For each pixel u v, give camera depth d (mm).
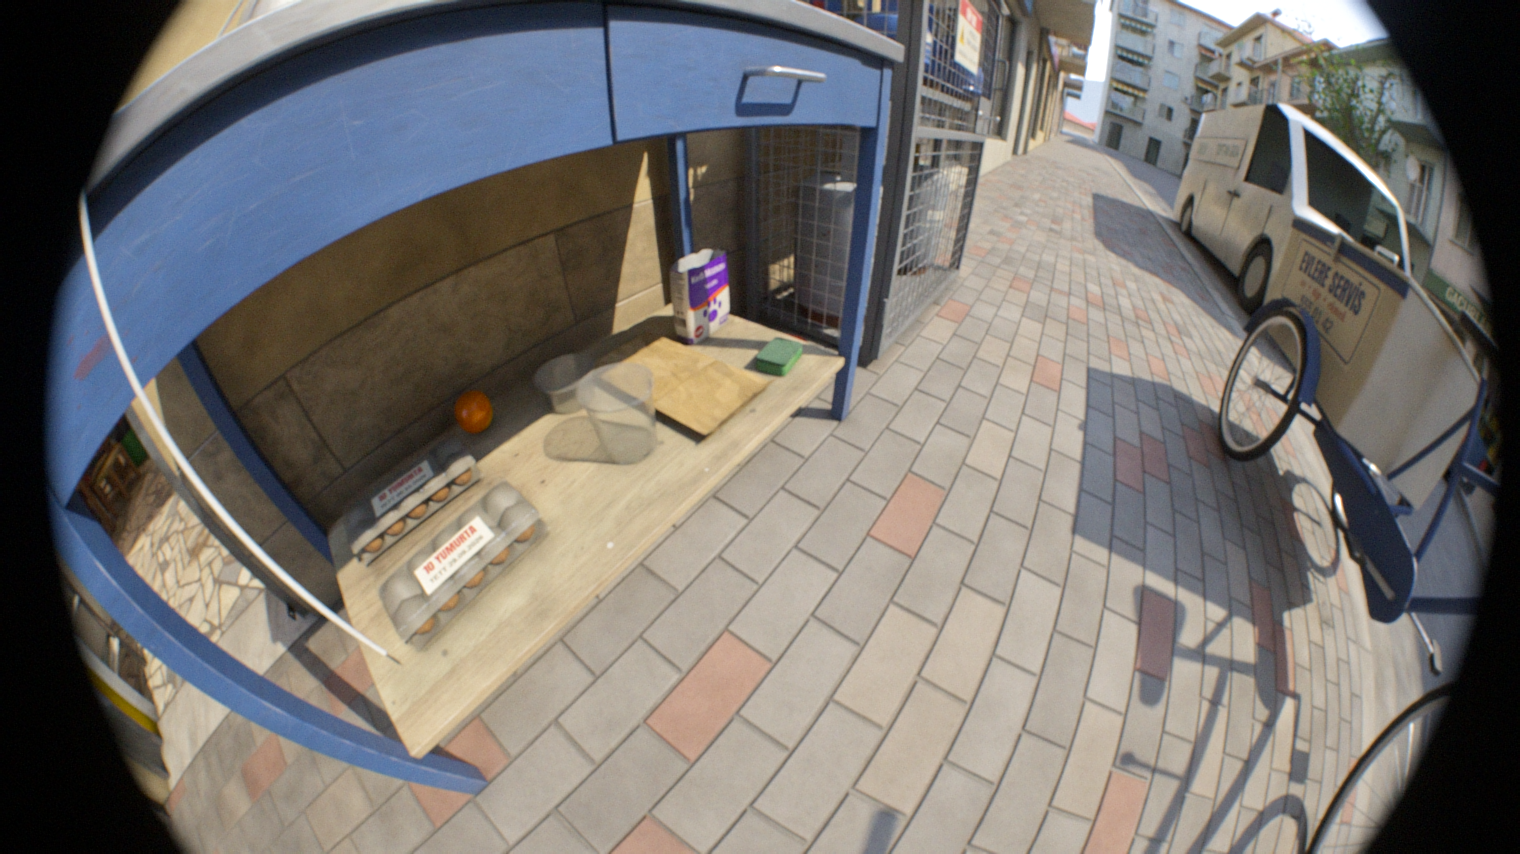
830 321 1278
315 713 187
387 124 139
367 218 157
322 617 525
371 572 463
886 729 518
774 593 690
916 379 1160
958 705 534
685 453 683
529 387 816
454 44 142
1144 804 337
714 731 516
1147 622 587
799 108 420
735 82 330
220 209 71
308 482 477
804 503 839
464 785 358
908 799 433
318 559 514
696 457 677
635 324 1009
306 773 278
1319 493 752
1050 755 448
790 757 489
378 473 611
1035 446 962
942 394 1111
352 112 116
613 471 650
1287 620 480
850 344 878
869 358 1190
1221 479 851
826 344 1286
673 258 1073
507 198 642
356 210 149
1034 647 591
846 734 513
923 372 1189
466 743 441
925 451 947
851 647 617
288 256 123
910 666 588
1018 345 1340
